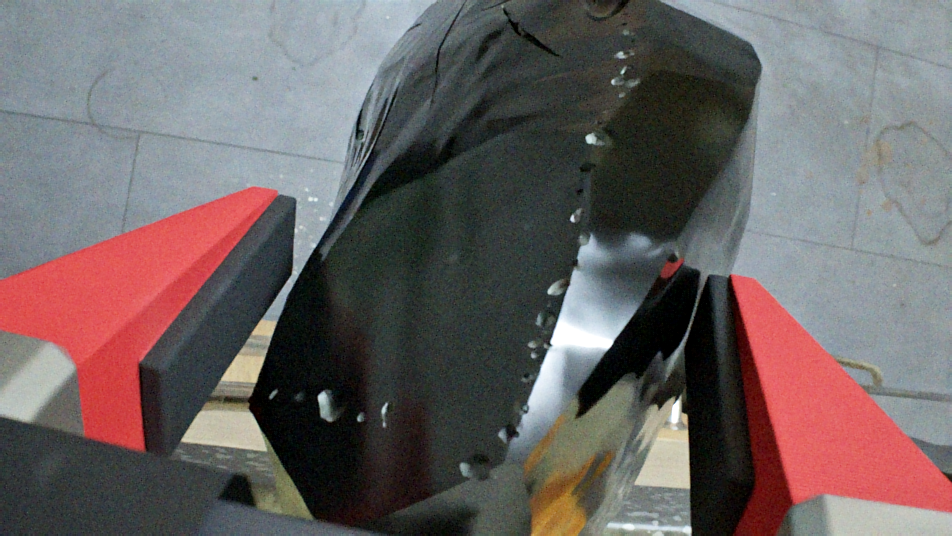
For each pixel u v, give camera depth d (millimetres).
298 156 1091
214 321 74
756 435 66
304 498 72
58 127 1023
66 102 1024
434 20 132
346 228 87
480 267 76
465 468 67
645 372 80
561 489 74
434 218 82
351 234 86
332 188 1102
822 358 74
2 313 60
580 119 81
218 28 1062
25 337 53
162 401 67
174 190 1059
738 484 63
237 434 416
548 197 77
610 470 84
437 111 95
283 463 75
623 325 71
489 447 66
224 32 1064
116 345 61
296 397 78
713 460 69
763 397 67
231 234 80
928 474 59
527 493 68
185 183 1061
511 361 70
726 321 82
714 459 69
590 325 70
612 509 101
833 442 62
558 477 72
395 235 83
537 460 67
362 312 80
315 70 1091
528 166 80
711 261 90
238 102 1072
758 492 62
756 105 91
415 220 83
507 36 102
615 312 71
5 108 1007
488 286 75
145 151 1049
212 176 1068
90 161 1034
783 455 59
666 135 80
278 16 1078
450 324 75
